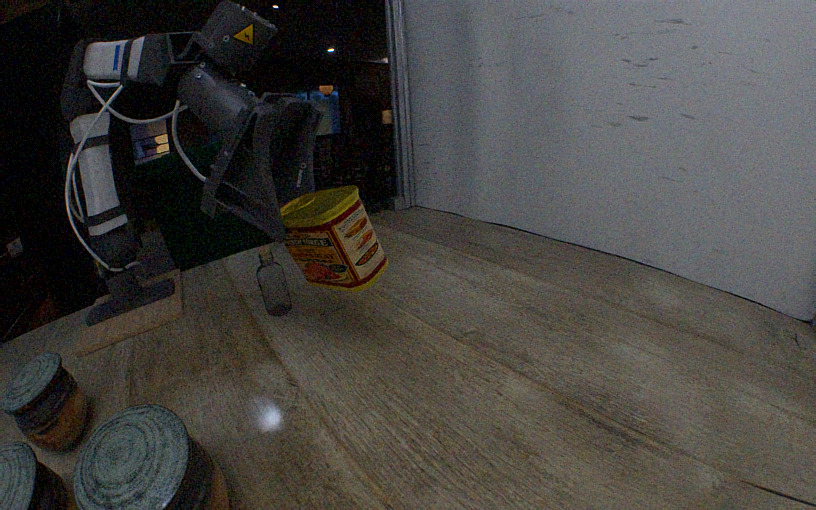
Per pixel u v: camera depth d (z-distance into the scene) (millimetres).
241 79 4475
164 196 1461
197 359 311
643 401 214
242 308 426
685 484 122
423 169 875
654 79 355
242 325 384
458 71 669
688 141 346
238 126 220
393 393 273
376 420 243
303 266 292
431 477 188
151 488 89
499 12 522
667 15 278
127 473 90
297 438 222
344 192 267
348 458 206
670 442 163
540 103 546
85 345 283
